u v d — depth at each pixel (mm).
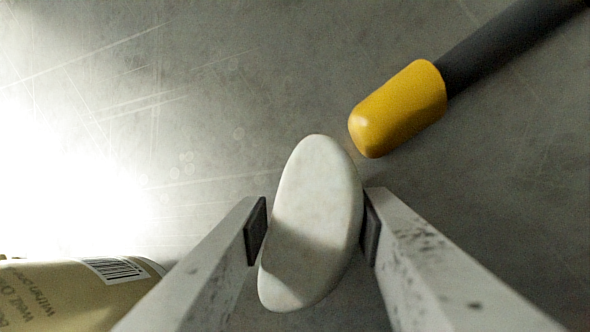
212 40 114
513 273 86
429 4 86
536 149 81
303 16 100
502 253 87
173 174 130
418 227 58
